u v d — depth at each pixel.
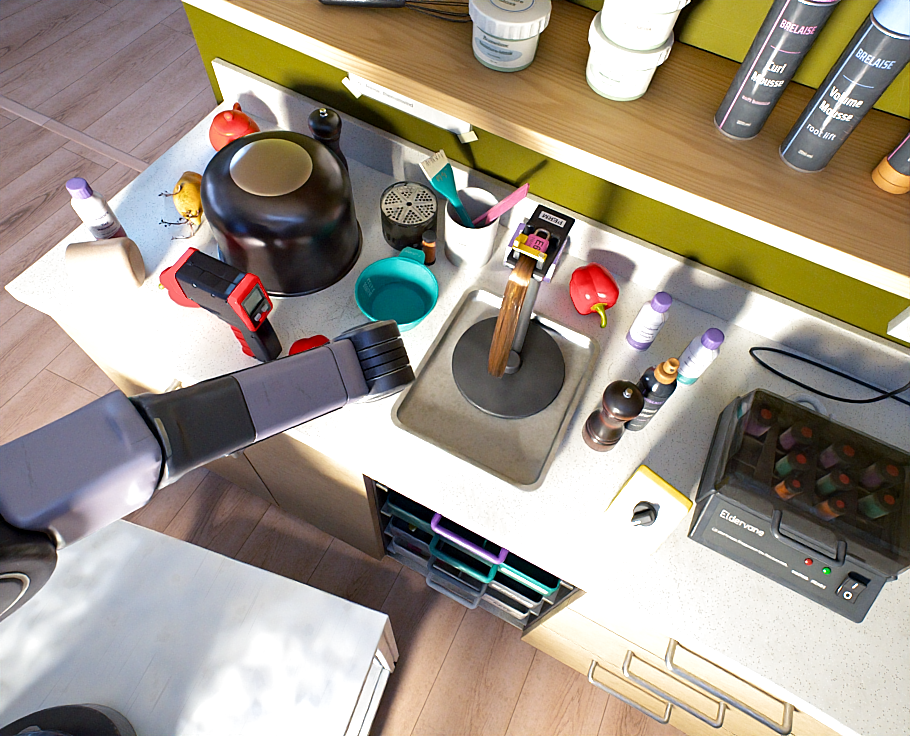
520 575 1.130
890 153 0.641
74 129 2.321
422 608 1.595
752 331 1.059
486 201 1.040
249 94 1.174
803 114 0.630
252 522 1.666
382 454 0.888
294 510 1.533
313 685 0.846
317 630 0.879
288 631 0.876
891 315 0.932
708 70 0.734
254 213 0.887
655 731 1.508
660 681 1.143
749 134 0.668
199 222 1.043
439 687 1.510
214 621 0.874
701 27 0.737
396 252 1.079
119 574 0.895
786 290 0.981
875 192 0.651
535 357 0.974
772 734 1.042
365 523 1.265
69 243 1.025
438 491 0.868
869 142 0.691
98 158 2.265
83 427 0.358
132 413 0.366
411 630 1.567
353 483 1.047
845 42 0.687
